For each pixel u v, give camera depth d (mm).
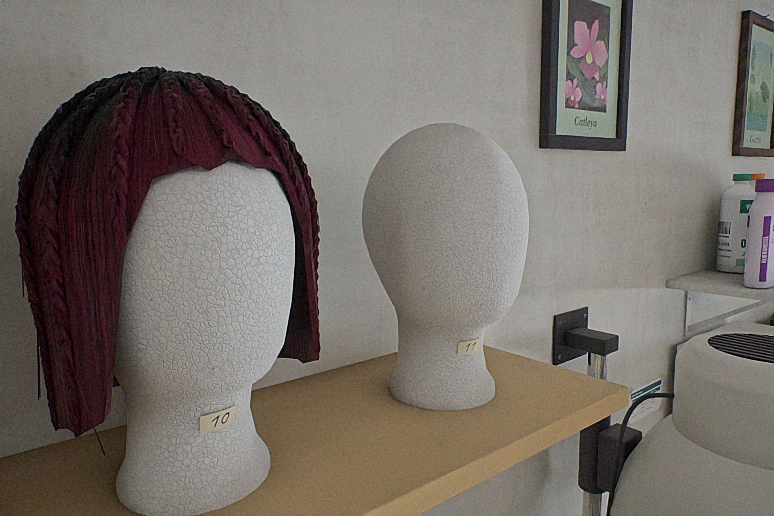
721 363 691
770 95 1442
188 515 368
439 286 489
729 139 1325
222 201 320
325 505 377
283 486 402
